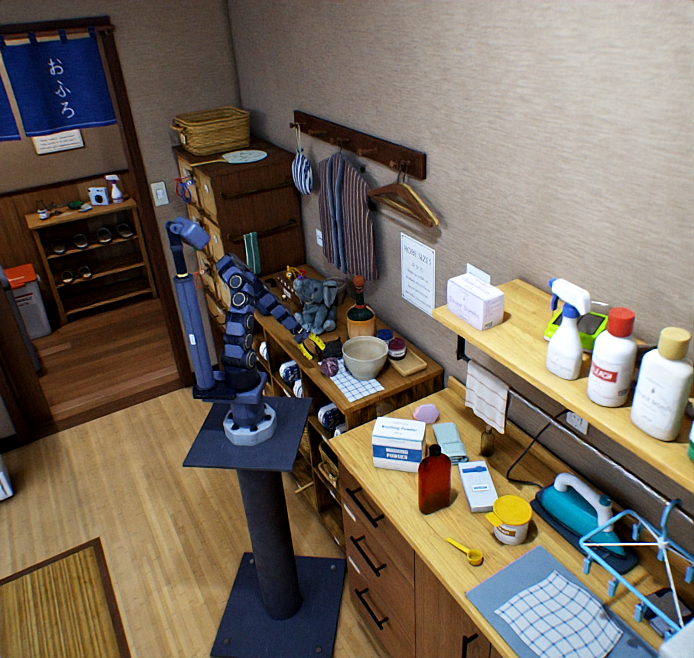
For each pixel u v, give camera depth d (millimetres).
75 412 3524
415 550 1578
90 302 4574
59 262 4539
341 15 2075
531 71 1428
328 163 2312
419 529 1605
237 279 1773
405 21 1782
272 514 2032
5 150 4079
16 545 2703
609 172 1322
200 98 3046
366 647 2204
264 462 1793
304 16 2303
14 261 4377
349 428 2033
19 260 4391
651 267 1300
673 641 906
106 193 4351
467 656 1539
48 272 4248
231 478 2987
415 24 1747
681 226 1212
